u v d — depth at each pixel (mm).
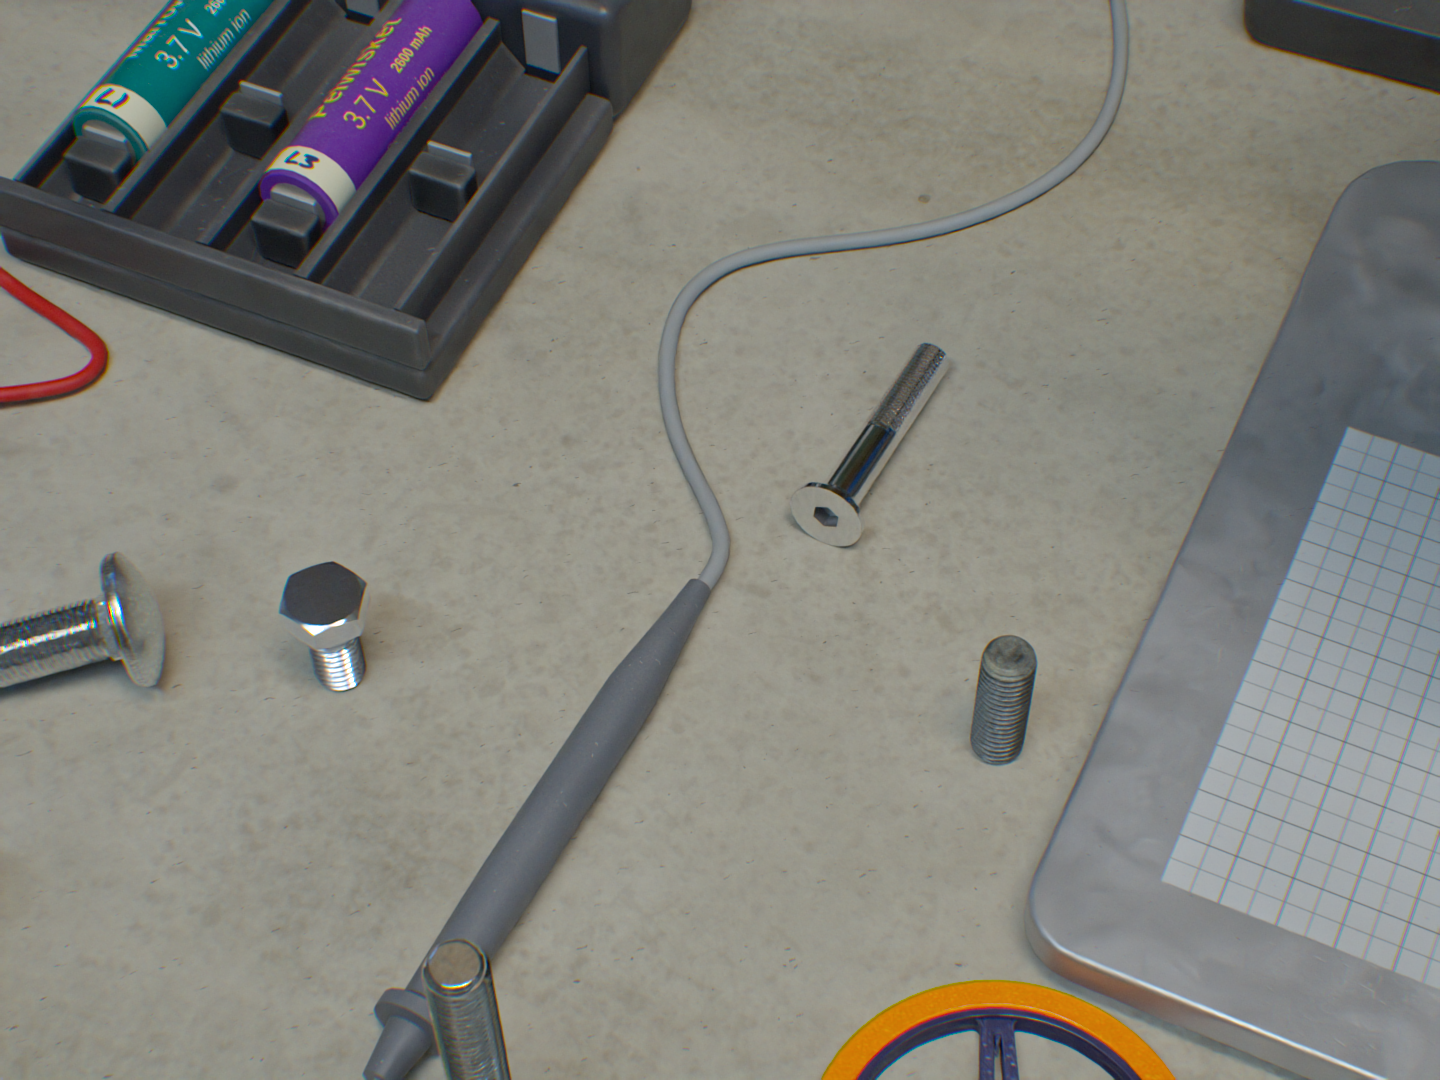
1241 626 442
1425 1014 395
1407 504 458
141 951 417
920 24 559
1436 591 446
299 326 486
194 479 480
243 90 511
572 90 520
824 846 429
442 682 450
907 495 476
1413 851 413
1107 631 457
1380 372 478
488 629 458
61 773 439
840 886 424
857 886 424
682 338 501
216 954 417
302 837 431
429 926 420
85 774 439
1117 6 558
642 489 478
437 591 463
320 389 493
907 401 480
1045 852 414
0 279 508
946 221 517
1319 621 442
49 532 472
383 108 501
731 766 439
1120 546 469
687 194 526
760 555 468
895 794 436
